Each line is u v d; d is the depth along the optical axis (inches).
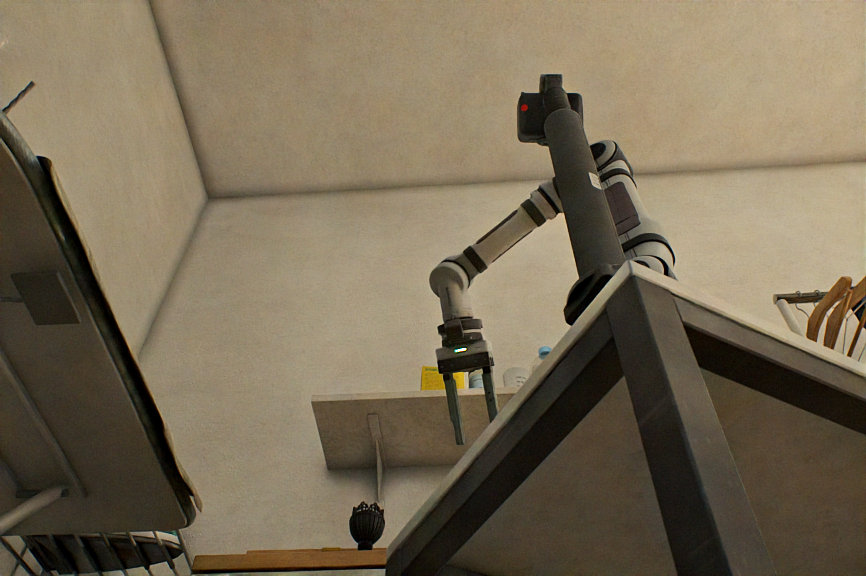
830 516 25.29
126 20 79.49
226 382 74.26
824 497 24.64
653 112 93.26
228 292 85.52
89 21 71.47
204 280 87.63
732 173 97.22
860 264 81.16
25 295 33.69
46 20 63.99
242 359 76.68
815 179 94.70
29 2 61.58
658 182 96.86
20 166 31.04
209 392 73.36
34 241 33.22
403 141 96.19
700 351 19.03
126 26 79.42
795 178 95.21
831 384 19.79
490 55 88.98
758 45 87.82
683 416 15.31
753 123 94.01
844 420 20.58
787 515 25.29
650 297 18.41
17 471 43.51
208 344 78.85
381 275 85.90
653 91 91.53
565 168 36.63
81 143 68.83
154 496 44.85
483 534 26.20
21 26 60.27
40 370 38.28
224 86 91.85
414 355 75.29
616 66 89.63
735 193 93.58
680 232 88.09
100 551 50.02
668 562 27.17
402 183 100.07
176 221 90.44
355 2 85.33
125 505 45.45
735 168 98.03
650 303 18.19
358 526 44.48
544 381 21.41
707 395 16.34
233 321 81.47
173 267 88.82
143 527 46.88
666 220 90.18
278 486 64.04
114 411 40.16
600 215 32.93
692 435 14.97
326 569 38.39
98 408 40.03
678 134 95.09
